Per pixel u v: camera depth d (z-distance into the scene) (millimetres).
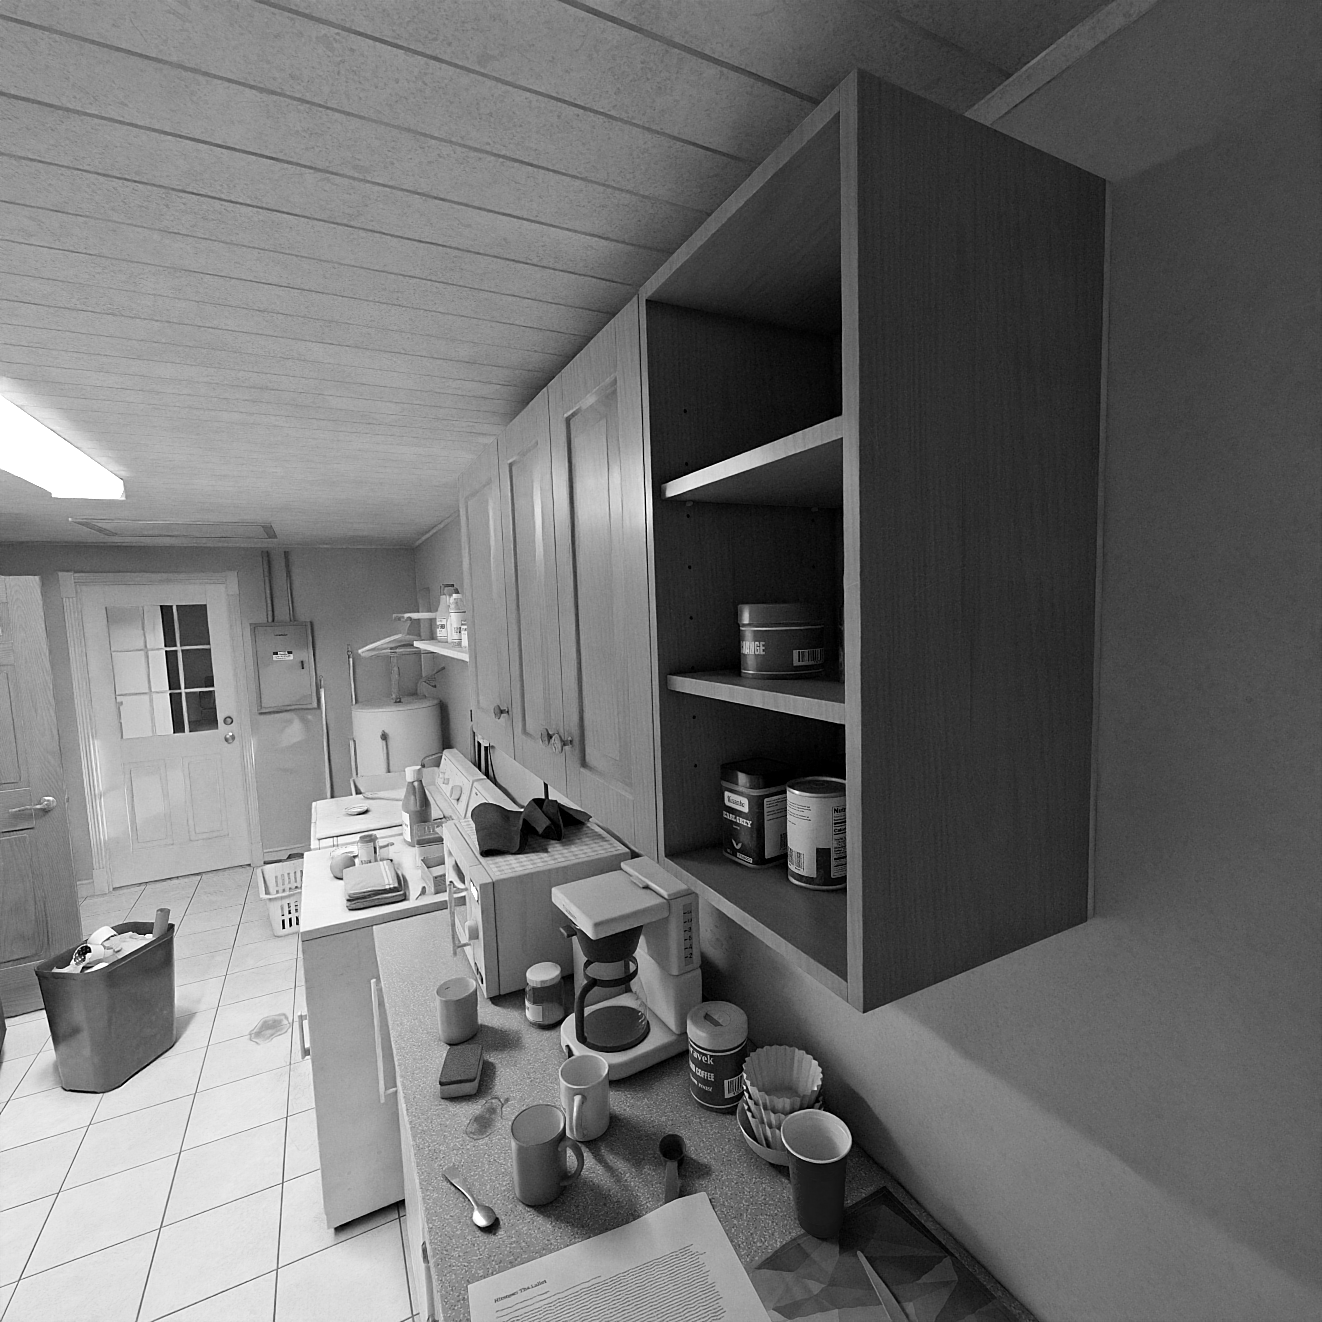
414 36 614
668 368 809
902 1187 964
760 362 870
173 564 4442
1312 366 512
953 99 715
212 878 4568
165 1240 1900
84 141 733
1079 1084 717
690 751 859
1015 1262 804
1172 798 618
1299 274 515
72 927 3092
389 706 3879
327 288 1078
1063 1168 741
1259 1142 577
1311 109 502
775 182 578
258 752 4739
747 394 864
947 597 556
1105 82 625
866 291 495
